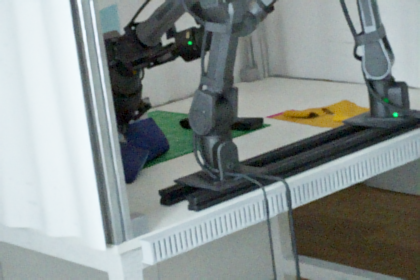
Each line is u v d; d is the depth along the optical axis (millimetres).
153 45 2553
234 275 3837
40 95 2323
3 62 2398
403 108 2787
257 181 2428
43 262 3370
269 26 3631
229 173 2462
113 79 2626
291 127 2998
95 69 2218
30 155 2401
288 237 3720
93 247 2280
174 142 2990
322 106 3175
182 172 2723
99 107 2230
